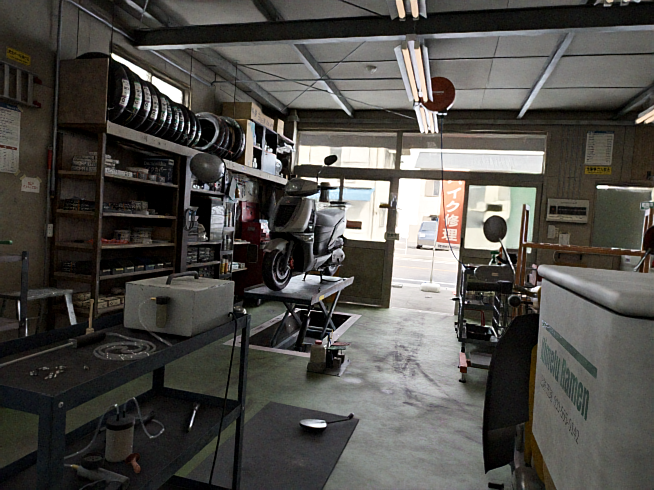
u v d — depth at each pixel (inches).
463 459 87.24
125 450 49.08
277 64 181.14
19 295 103.01
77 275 119.45
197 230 164.13
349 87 205.85
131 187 150.76
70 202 122.65
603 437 21.16
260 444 86.95
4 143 107.40
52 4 117.05
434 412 108.81
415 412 108.02
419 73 131.54
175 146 145.06
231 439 88.11
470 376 138.02
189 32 142.44
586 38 139.27
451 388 126.29
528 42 145.02
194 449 49.18
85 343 46.17
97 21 131.86
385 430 97.35
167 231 152.56
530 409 63.51
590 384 23.28
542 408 33.51
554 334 31.26
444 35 121.84
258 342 175.57
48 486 30.48
